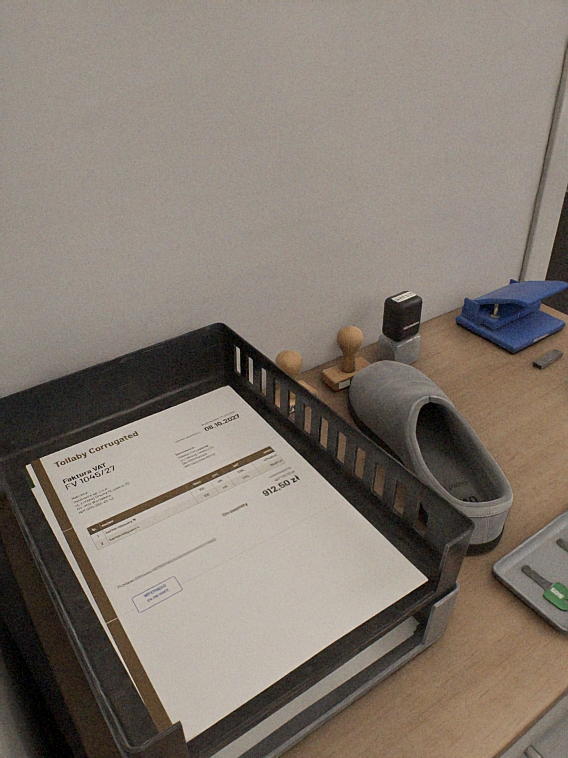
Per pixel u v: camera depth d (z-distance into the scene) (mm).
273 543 475
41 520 500
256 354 594
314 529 485
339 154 671
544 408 717
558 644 473
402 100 685
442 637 481
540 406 721
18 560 551
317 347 798
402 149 720
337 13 587
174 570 455
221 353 656
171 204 584
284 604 430
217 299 669
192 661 395
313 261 723
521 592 508
